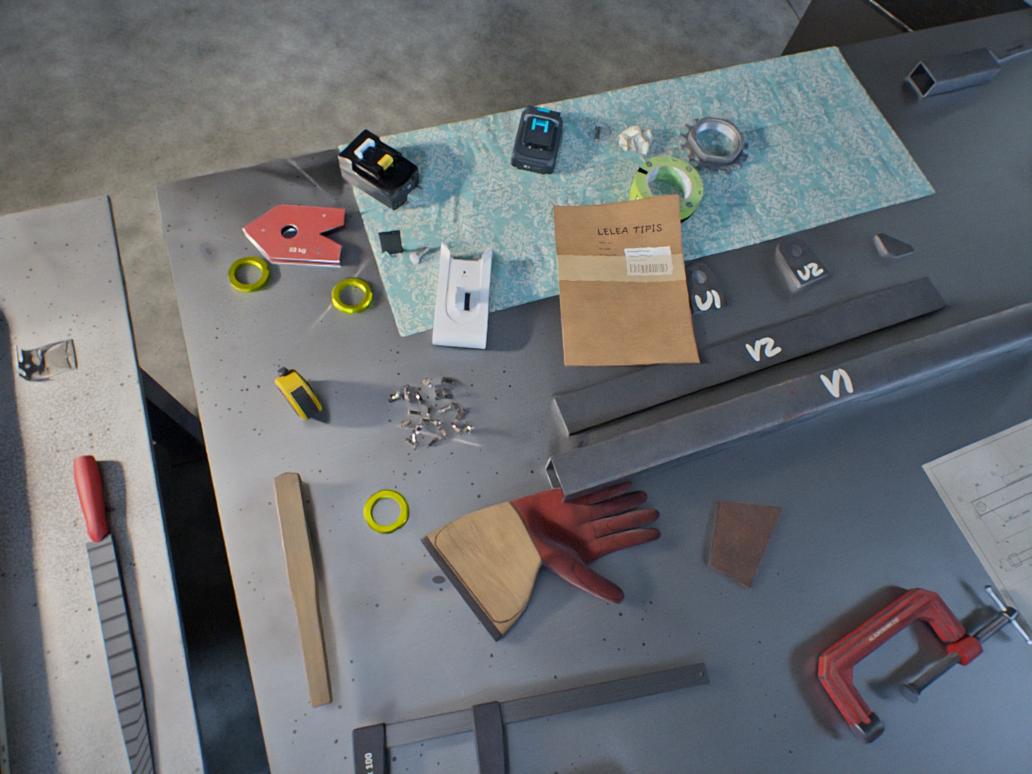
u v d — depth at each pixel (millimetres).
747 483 951
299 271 1011
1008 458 1006
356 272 1020
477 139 1140
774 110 1235
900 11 1690
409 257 1038
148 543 842
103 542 824
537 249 1067
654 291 1053
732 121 1214
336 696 797
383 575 855
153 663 792
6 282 958
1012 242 1170
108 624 793
